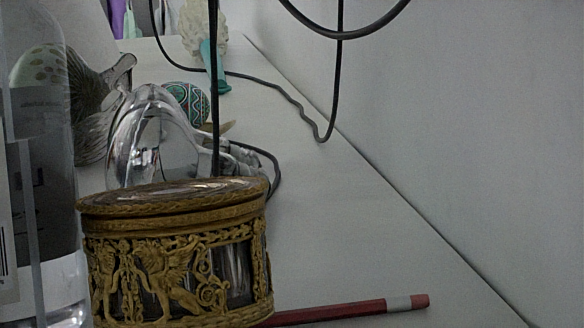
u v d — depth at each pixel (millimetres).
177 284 648
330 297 736
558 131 617
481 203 755
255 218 669
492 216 736
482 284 741
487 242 750
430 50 841
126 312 656
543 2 623
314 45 1285
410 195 931
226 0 2087
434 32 827
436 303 715
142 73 1573
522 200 680
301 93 1394
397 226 866
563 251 625
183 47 1771
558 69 610
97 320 675
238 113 1286
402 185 954
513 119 683
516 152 683
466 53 760
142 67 1620
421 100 876
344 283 758
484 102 732
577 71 586
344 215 900
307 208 924
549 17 616
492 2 702
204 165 894
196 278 649
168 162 863
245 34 1864
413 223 870
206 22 1604
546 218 645
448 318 691
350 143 1141
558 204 626
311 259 807
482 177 749
